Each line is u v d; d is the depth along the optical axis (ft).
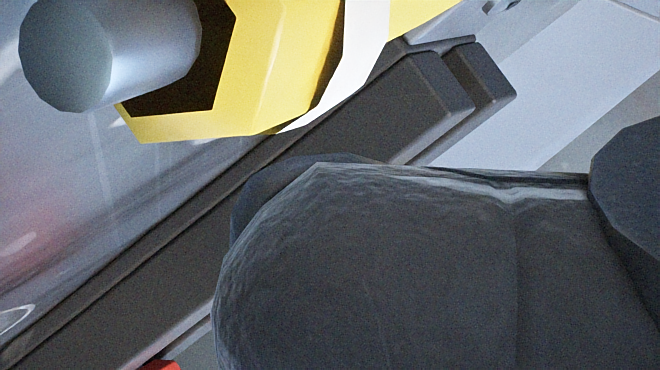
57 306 1.164
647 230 0.260
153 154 0.934
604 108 4.456
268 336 0.262
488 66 1.172
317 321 0.257
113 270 1.146
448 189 0.268
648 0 4.060
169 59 0.516
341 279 0.258
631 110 8.835
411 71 1.061
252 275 0.265
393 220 0.262
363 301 0.257
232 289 0.269
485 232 0.261
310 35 0.539
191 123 0.540
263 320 0.262
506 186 0.271
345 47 0.549
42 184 0.836
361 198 0.265
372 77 1.071
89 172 0.876
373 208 0.263
